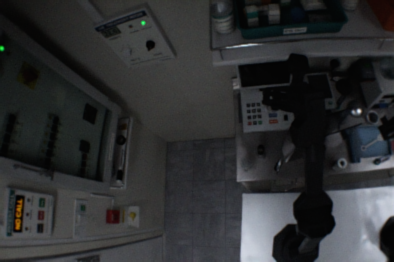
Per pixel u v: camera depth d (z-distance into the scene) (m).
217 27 0.553
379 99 0.793
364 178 1.271
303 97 0.384
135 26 0.696
